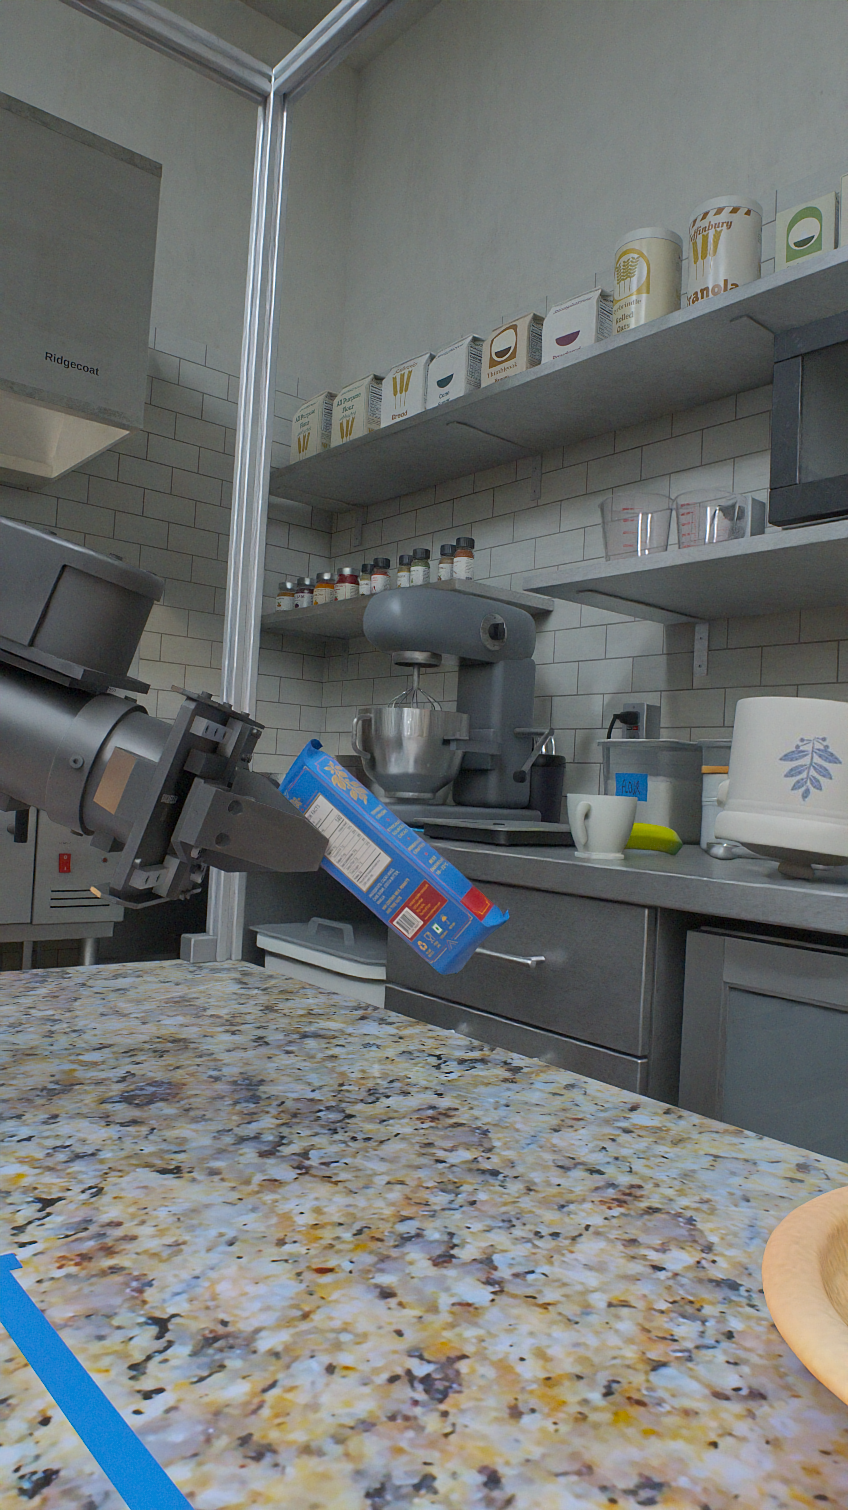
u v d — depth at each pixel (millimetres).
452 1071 693
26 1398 304
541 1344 352
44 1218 429
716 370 1814
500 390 1970
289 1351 339
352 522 2898
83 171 1876
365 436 2320
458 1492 273
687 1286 399
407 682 2653
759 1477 285
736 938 1090
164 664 2638
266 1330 351
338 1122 575
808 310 1569
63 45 2441
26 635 416
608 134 2215
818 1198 321
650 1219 463
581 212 2265
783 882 1031
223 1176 487
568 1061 1209
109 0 964
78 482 2485
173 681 2655
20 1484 266
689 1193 496
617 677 2104
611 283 2183
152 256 1968
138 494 2587
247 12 2774
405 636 1833
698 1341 358
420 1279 395
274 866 414
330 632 2762
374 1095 629
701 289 1720
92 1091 605
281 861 415
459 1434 299
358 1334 352
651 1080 1139
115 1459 278
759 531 1842
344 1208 458
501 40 2519
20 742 419
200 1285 380
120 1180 475
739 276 1697
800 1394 327
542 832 1471
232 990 917
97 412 1899
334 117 2969
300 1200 464
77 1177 475
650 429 2075
